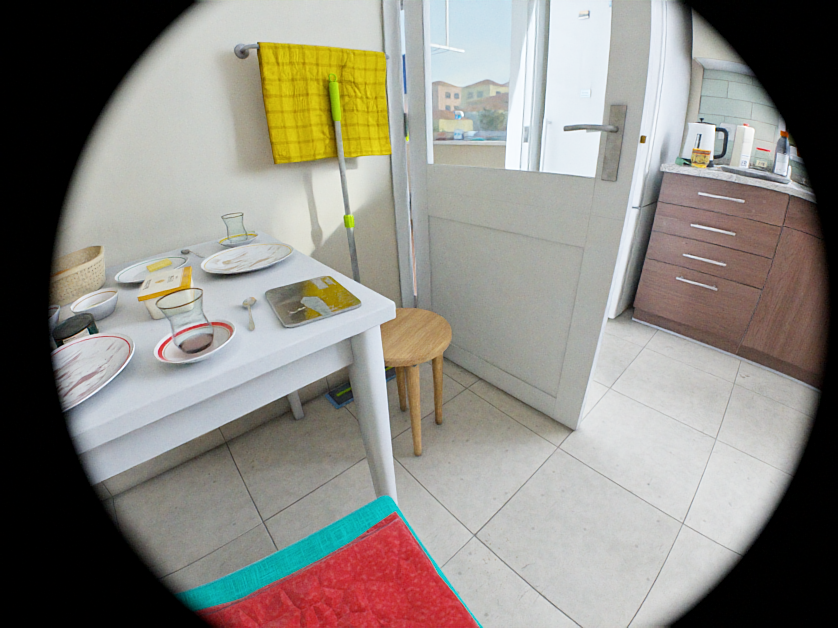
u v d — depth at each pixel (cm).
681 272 166.3
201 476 108.3
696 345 174.1
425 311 119.2
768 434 116.0
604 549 86.9
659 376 152.9
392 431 128.6
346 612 38.9
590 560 84.6
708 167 157.0
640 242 183.7
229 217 85.6
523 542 90.5
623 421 129.6
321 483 108.5
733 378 148.2
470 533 93.6
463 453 119.1
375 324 56.8
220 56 83.7
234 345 47.1
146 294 51.2
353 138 112.3
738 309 150.8
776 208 125.8
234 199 100.7
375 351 62.1
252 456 117.3
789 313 133.3
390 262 151.4
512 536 92.3
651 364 161.2
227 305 58.6
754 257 139.0
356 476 111.1
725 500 94.9
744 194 134.2
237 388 47.7
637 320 198.4
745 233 139.0
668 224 163.7
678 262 165.9
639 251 187.6
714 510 92.6
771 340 142.5
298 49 90.6
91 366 41.0
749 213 135.2
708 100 170.1
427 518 98.0
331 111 103.8
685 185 151.8
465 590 79.8
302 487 106.9
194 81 81.8
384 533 48.7
